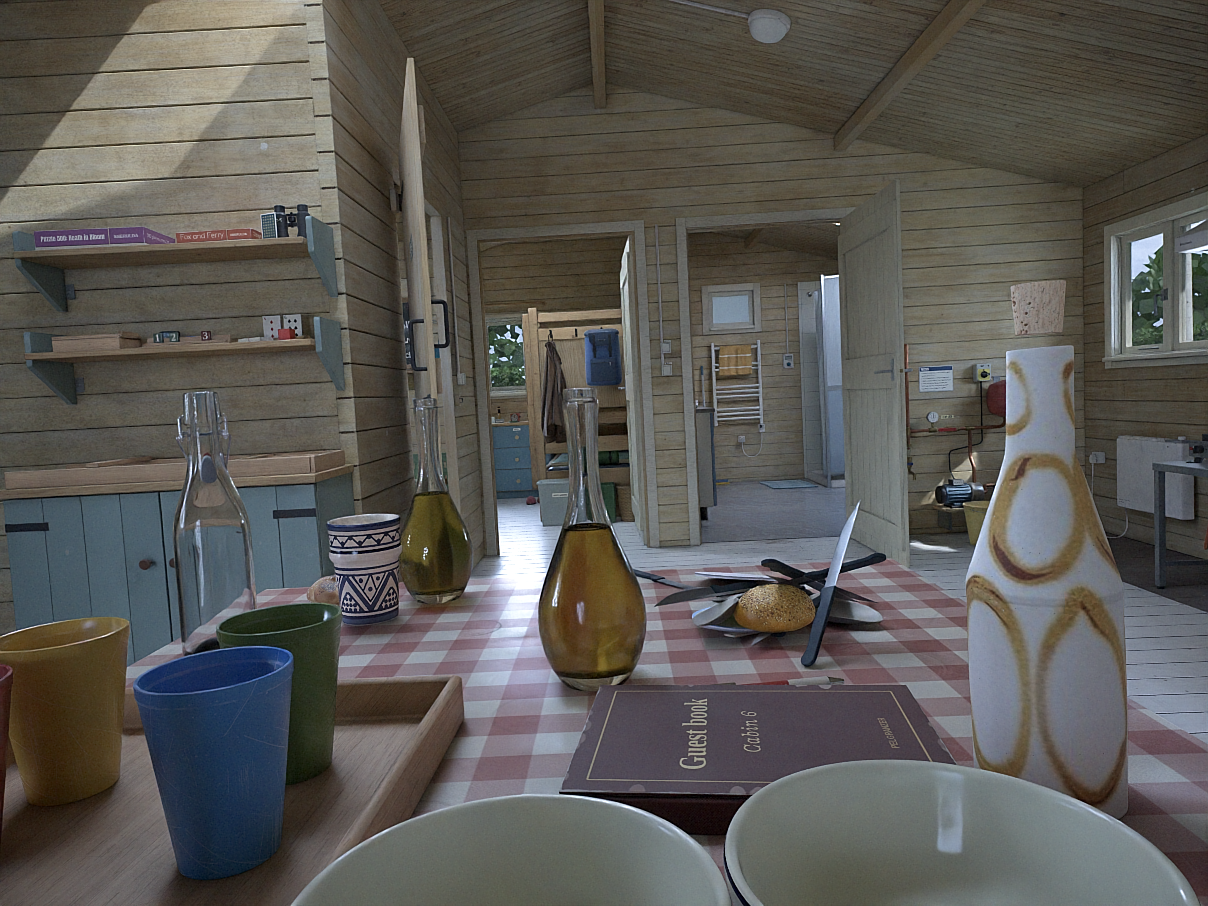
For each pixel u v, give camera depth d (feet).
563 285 28.365
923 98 14.300
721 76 15.258
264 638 1.655
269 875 1.394
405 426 11.498
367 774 1.750
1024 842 1.180
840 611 2.778
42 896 1.377
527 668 2.436
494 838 1.211
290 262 9.193
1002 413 16.622
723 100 16.350
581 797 1.217
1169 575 12.966
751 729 1.742
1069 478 1.455
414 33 12.500
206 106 9.091
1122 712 1.451
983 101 13.922
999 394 16.543
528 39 13.949
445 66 13.896
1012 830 1.194
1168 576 12.908
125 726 2.095
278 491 8.182
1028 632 1.439
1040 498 1.455
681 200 16.969
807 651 2.339
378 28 11.241
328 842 1.487
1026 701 1.452
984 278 16.968
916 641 2.497
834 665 2.322
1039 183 16.825
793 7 12.233
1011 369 1.502
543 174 16.985
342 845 1.290
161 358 9.296
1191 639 9.933
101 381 9.328
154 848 1.504
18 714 1.659
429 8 11.953
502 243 28.248
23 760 1.684
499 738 1.945
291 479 8.131
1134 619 10.816
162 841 1.527
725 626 2.628
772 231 26.167
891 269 13.978
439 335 14.964
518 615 3.037
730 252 28.180
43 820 1.637
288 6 8.999
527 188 17.011
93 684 1.701
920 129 15.648
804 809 1.240
